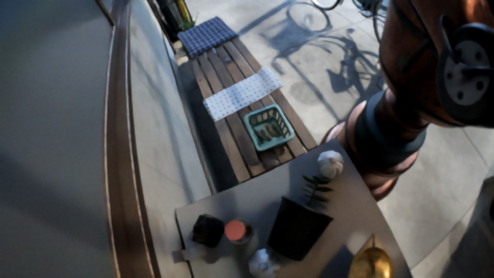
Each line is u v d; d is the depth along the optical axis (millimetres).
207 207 405
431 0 133
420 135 522
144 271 242
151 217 332
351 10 1835
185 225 395
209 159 1316
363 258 244
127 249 262
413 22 251
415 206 783
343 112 1270
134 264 251
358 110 780
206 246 360
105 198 286
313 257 293
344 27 1723
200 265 340
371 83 1312
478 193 585
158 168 473
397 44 325
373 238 237
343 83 1390
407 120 478
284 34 1870
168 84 1097
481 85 77
